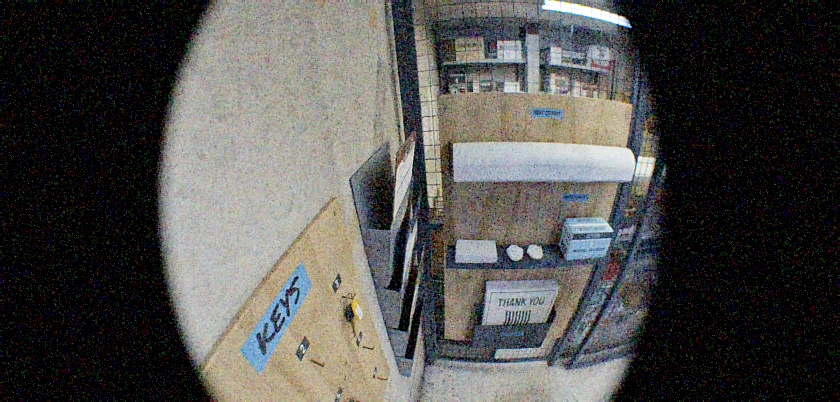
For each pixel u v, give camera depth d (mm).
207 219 141
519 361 1284
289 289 240
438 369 1470
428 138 1645
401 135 863
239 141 180
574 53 1863
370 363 482
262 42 194
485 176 653
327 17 325
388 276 542
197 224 129
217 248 151
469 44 2224
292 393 214
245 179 191
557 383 1107
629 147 566
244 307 171
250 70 184
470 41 2207
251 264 196
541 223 800
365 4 480
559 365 1209
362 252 504
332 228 354
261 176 216
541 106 627
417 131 809
